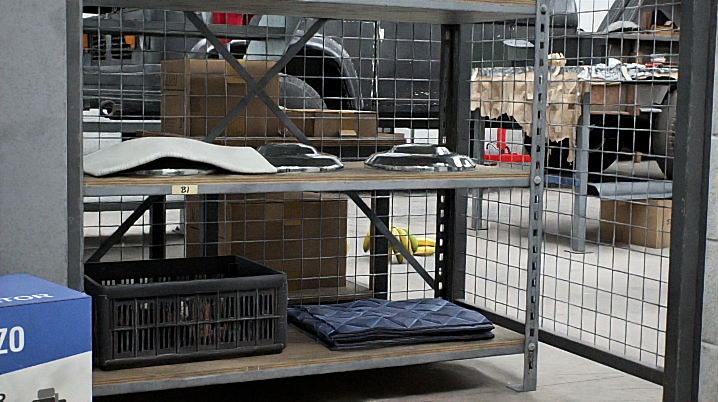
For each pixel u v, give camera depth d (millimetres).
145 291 2156
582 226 4747
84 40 7442
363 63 6715
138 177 2116
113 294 2127
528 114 4921
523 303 3571
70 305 1310
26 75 1562
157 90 6151
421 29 6877
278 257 2914
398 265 4310
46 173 1587
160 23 3760
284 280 2295
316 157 2343
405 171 2412
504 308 3481
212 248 2748
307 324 2485
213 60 2800
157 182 2095
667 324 2163
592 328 3205
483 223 5778
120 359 2146
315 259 2965
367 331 2382
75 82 1696
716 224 2099
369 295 2954
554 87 4764
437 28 6930
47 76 1575
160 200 3172
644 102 8112
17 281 1415
